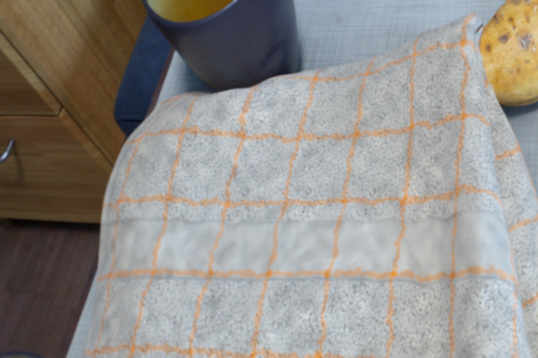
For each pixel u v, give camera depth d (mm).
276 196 402
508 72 404
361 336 357
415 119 397
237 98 423
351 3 507
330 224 385
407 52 414
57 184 1261
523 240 368
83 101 1139
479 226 347
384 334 355
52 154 1183
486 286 334
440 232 364
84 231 1438
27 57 1027
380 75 419
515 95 410
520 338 330
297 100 426
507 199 383
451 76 386
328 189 396
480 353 325
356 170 398
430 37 408
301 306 367
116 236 418
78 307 437
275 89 427
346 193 393
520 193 382
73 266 1403
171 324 378
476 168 361
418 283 358
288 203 398
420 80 399
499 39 405
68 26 1104
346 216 386
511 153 388
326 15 507
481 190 356
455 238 354
